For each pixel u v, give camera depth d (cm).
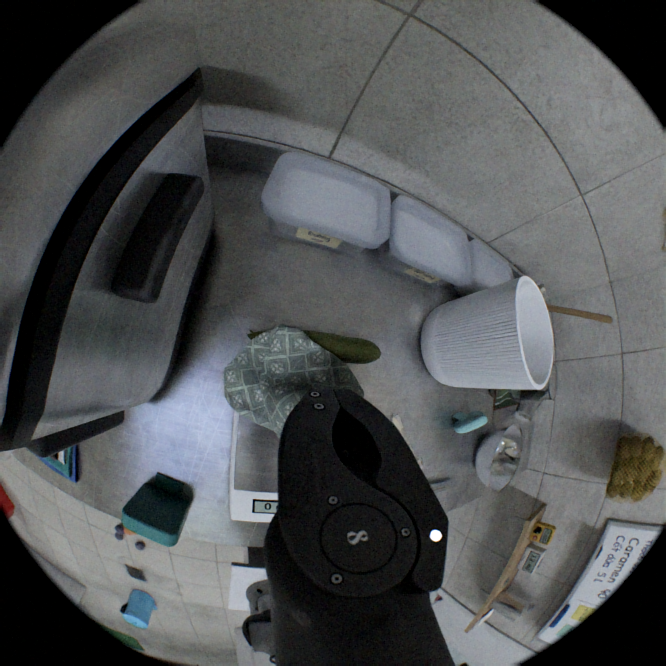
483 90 12.9
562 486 35.6
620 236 20.2
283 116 21.8
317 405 11.9
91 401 7.2
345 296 32.0
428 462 32.9
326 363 24.5
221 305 25.5
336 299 31.4
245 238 27.9
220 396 23.7
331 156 29.1
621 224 17.7
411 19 6.8
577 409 40.9
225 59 11.7
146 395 15.4
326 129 24.1
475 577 42.8
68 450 12.0
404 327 35.0
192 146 10.8
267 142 25.1
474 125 18.3
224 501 20.9
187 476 20.0
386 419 11.3
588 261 32.8
